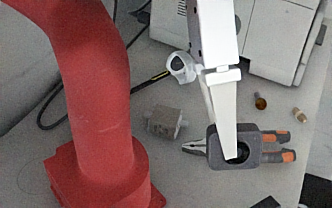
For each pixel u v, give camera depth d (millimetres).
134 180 437
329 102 1429
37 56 537
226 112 370
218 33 336
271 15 717
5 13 440
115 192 412
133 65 707
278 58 769
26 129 495
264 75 797
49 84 596
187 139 617
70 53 306
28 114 518
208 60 336
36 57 535
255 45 759
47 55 566
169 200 514
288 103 774
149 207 486
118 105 358
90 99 324
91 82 313
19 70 500
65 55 308
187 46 781
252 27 737
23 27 482
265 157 615
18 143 472
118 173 413
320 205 1643
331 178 1669
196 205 525
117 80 336
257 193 581
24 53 501
